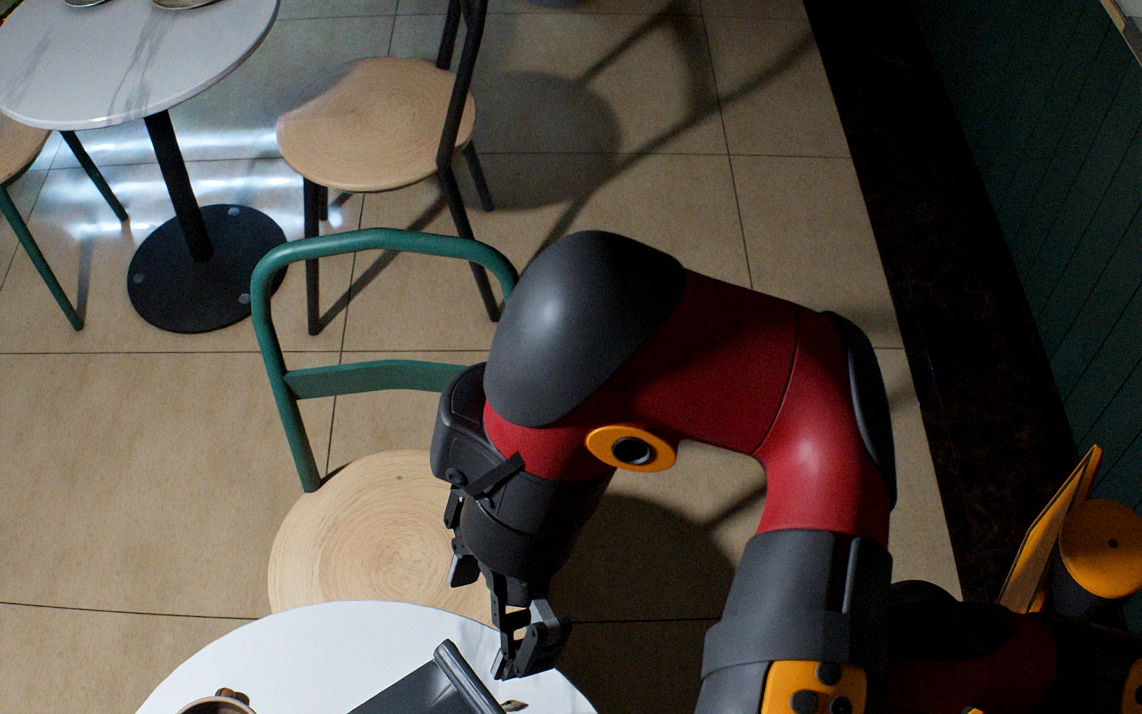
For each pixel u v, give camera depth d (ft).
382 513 4.833
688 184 8.396
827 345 1.703
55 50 5.581
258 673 3.467
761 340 1.670
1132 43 4.976
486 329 7.414
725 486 6.733
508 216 8.090
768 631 1.521
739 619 1.569
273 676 3.465
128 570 6.122
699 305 1.672
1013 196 7.661
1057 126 6.863
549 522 1.925
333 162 6.239
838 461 1.633
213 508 6.436
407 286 7.621
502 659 2.242
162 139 6.486
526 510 1.901
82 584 6.032
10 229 7.833
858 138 8.866
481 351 7.296
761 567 1.604
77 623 5.868
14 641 5.742
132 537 6.264
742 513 6.618
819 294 7.757
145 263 7.565
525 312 1.662
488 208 8.072
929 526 6.604
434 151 6.324
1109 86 6.088
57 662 5.696
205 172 8.281
